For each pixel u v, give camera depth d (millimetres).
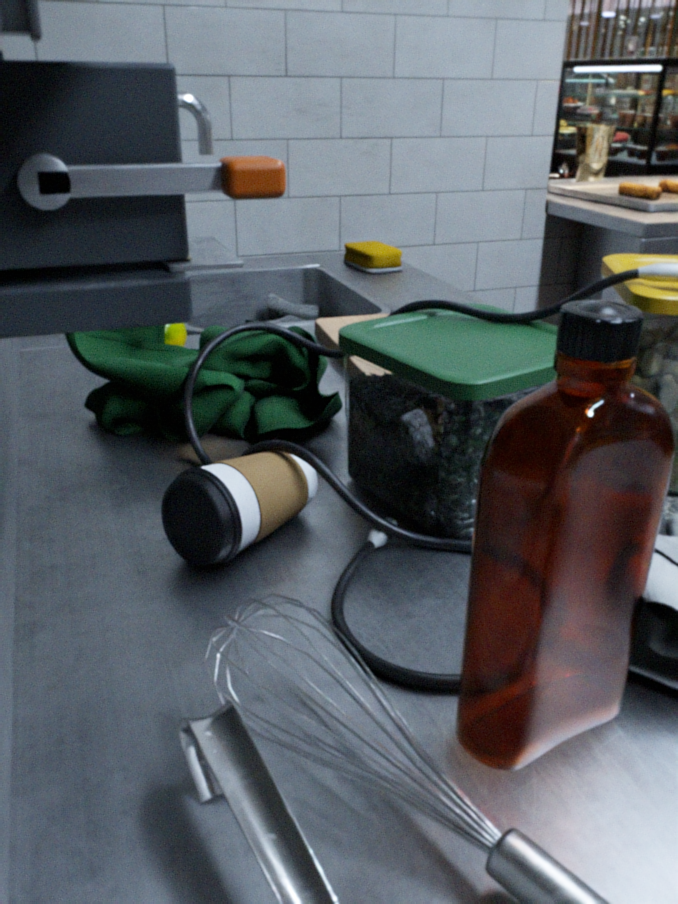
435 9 1386
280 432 717
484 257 1618
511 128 1524
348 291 1240
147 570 517
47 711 401
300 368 706
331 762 373
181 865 323
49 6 1190
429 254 1572
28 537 553
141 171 366
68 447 688
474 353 545
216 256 434
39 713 399
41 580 505
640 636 452
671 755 379
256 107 1349
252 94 1339
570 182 1746
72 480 632
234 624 408
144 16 1238
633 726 396
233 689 417
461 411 543
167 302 408
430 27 1395
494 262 1630
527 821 344
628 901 311
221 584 503
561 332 309
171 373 667
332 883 316
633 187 1618
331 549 542
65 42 1216
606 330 295
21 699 408
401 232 1533
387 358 536
